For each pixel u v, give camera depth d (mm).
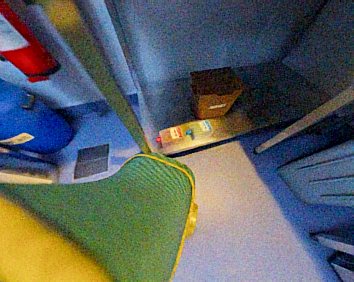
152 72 836
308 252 535
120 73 781
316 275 498
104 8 525
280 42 917
